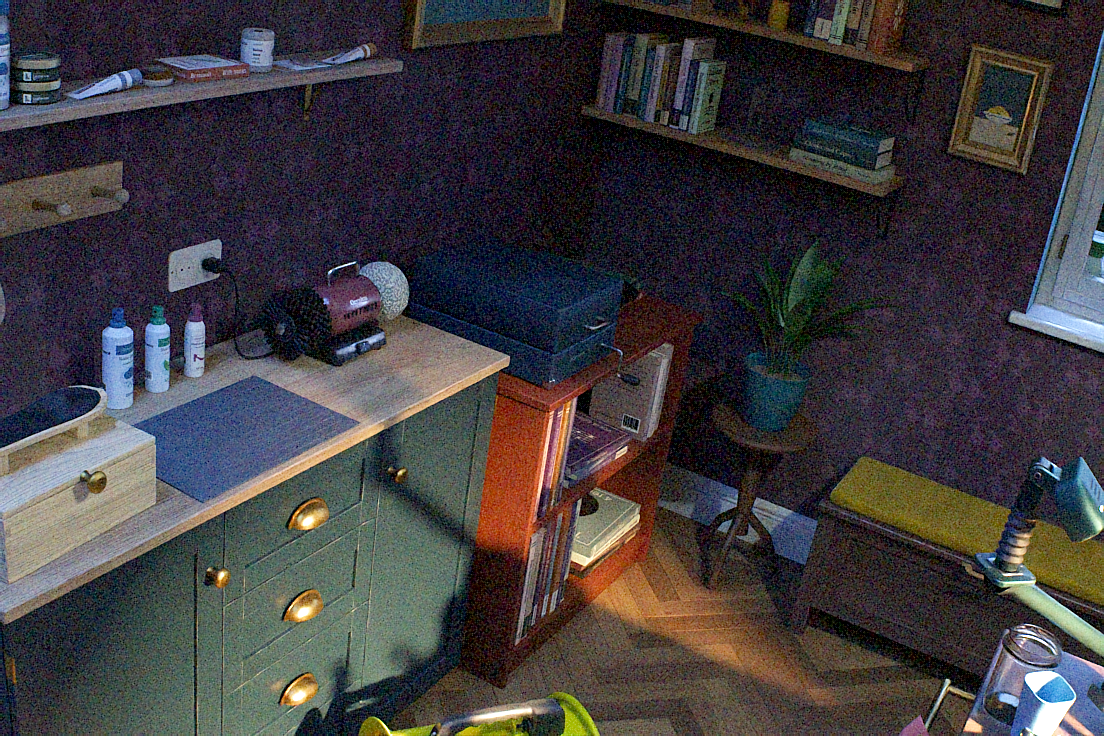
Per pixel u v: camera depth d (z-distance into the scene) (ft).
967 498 10.530
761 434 10.885
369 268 8.235
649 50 10.851
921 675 10.560
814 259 10.879
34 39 5.943
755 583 11.651
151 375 7.067
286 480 6.652
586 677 9.945
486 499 9.157
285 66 7.277
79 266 6.733
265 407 7.138
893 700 10.169
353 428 7.083
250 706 7.085
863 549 10.395
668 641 10.576
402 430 7.566
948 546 9.896
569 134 11.361
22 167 6.153
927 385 10.965
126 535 5.707
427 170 9.514
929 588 10.159
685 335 10.781
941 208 10.451
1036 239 10.078
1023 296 10.272
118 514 5.759
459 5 9.081
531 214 11.226
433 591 8.712
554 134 11.110
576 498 9.703
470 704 9.416
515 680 9.778
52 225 6.400
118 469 5.665
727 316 11.858
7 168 6.069
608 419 10.872
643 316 10.462
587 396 11.471
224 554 6.367
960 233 10.421
